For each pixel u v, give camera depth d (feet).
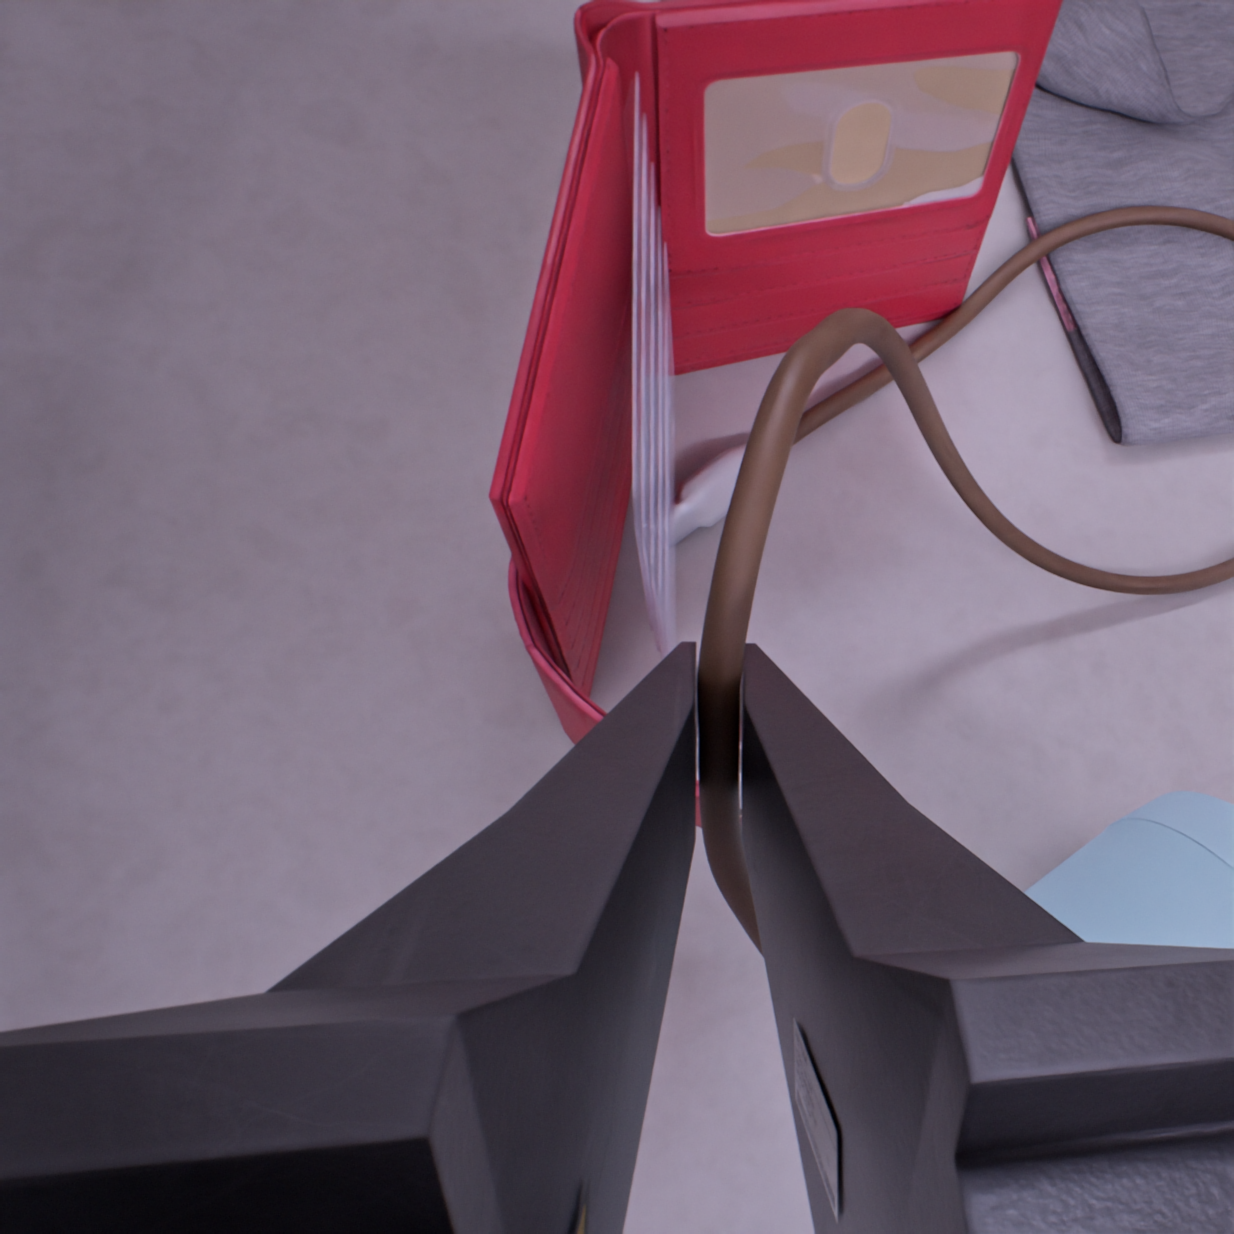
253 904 0.599
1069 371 0.858
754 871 0.362
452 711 0.657
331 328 0.700
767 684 0.361
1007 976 0.179
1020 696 0.768
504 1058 0.180
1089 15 0.875
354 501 0.674
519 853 0.257
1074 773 0.763
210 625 0.632
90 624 0.614
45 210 0.669
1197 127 0.958
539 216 0.763
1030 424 0.834
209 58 0.726
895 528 0.776
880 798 0.303
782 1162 0.640
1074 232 0.860
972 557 0.787
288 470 0.668
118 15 0.716
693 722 0.347
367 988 0.206
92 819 0.589
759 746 0.328
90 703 0.603
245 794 0.613
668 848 0.322
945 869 0.276
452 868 0.249
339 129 0.739
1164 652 0.812
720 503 0.722
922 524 0.783
